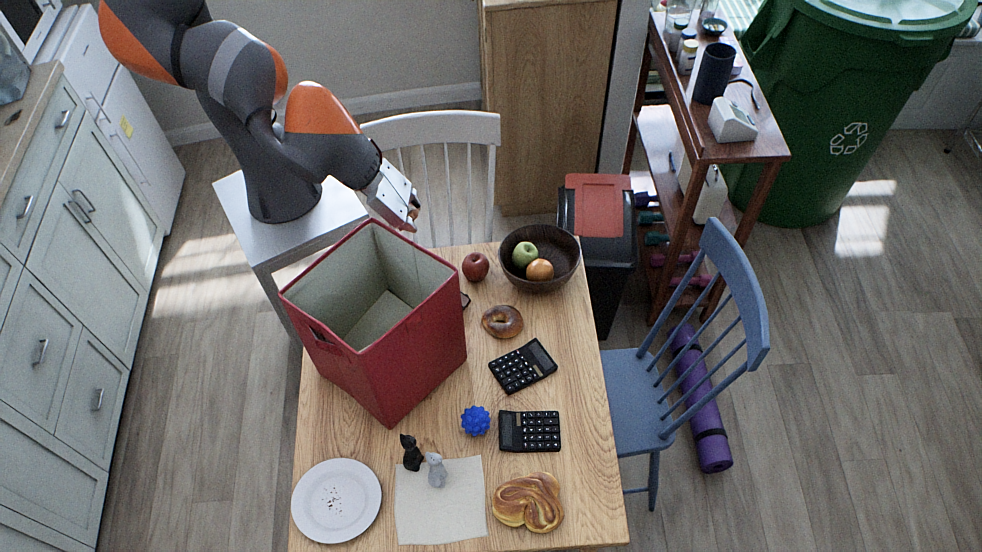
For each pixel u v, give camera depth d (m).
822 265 2.232
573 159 2.191
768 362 2.100
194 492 2.154
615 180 1.820
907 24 1.490
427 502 1.221
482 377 1.312
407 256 1.152
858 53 1.590
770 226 2.324
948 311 2.106
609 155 2.168
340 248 1.136
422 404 1.303
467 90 2.736
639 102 2.018
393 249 1.173
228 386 2.305
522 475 1.221
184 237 2.646
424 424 1.285
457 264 1.435
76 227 1.936
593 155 2.173
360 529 1.197
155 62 0.902
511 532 1.181
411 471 1.248
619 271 1.782
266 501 2.109
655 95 2.519
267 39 2.449
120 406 2.192
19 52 1.766
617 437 1.559
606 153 2.159
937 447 1.922
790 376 2.072
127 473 2.217
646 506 1.958
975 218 2.253
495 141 1.479
